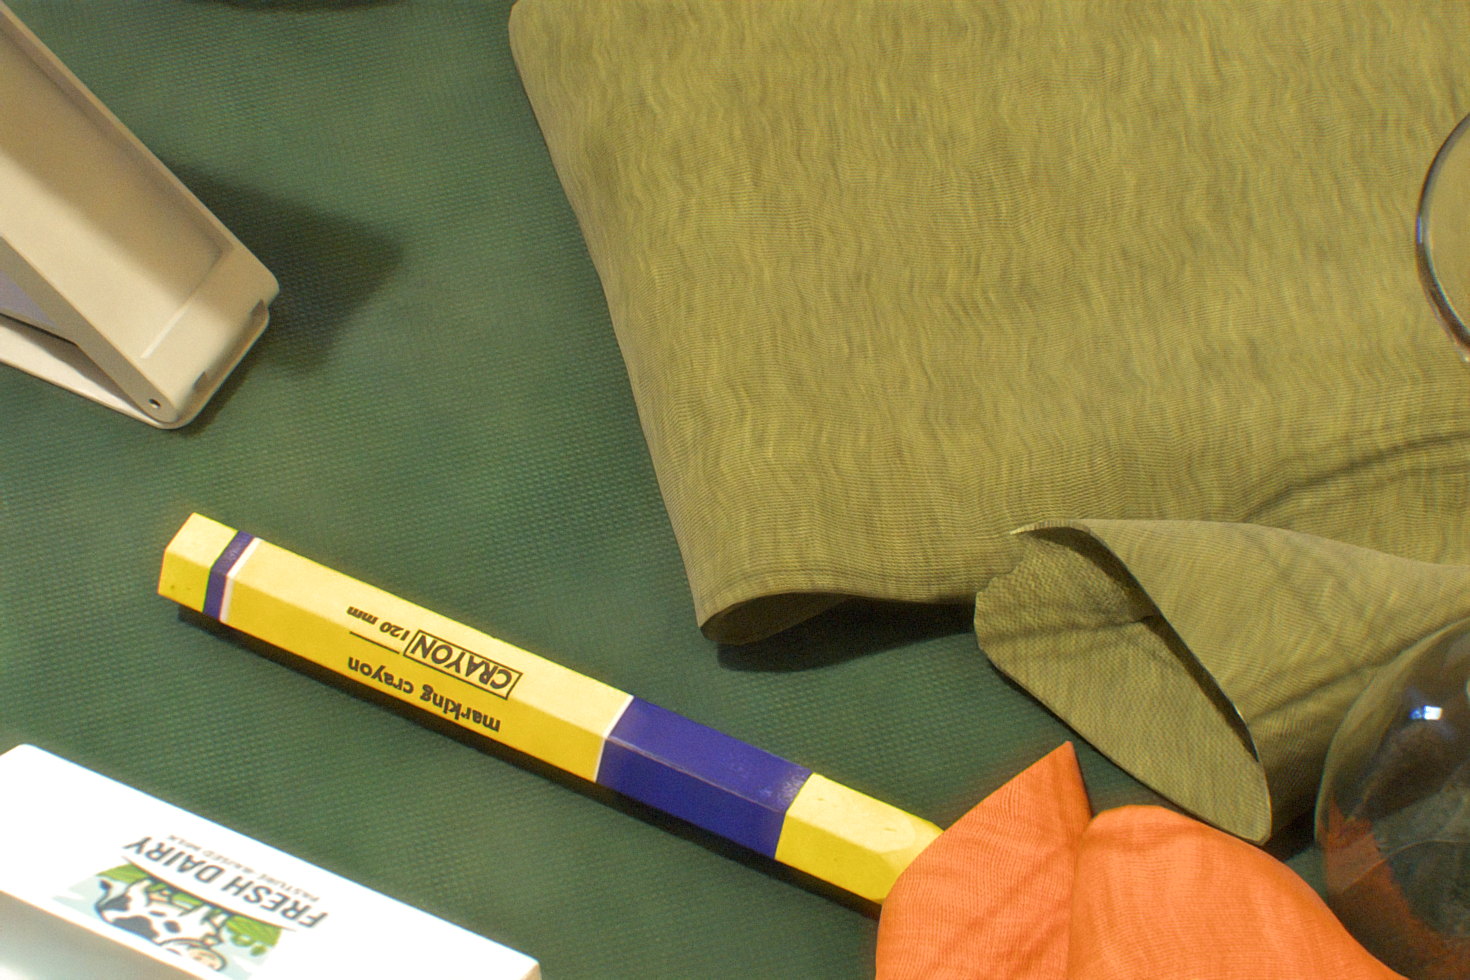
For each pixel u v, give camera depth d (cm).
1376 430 51.4
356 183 56.8
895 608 52.0
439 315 55.2
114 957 36.2
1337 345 52.4
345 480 53.5
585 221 54.8
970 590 51.2
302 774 50.7
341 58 58.2
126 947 35.9
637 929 49.2
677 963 48.9
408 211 56.4
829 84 55.0
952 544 51.2
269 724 51.2
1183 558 49.8
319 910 39.4
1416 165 54.5
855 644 51.7
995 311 53.6
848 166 54.4
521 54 56.5
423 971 38.8
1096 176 54.7
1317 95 55.2
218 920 38.9
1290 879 45.7
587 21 55.6
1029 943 47.8
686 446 51.5
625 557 52.6
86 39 58.6
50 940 36.6
